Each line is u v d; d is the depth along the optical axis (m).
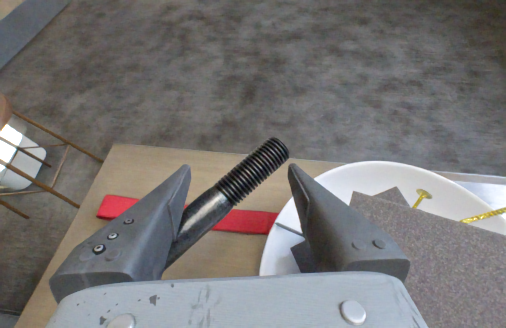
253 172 0.146
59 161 1.276
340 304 0.061
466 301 0.108
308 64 1.584
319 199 0.114
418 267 0.118
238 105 1.423
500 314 0.104
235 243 0.260
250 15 1.925
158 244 0.097
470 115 1.307
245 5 2.009
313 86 1.476
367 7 1.909
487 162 1.156
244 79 1.537
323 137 1.277
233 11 1.968
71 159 1.280
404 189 0.247
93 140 1.339
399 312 0.060
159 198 0.113
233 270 0.246
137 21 1.958
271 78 1.530
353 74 1.516
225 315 0.057
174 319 0.056
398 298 0.064
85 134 1.365
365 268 0.081
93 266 0.074
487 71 1.474
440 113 1.324
